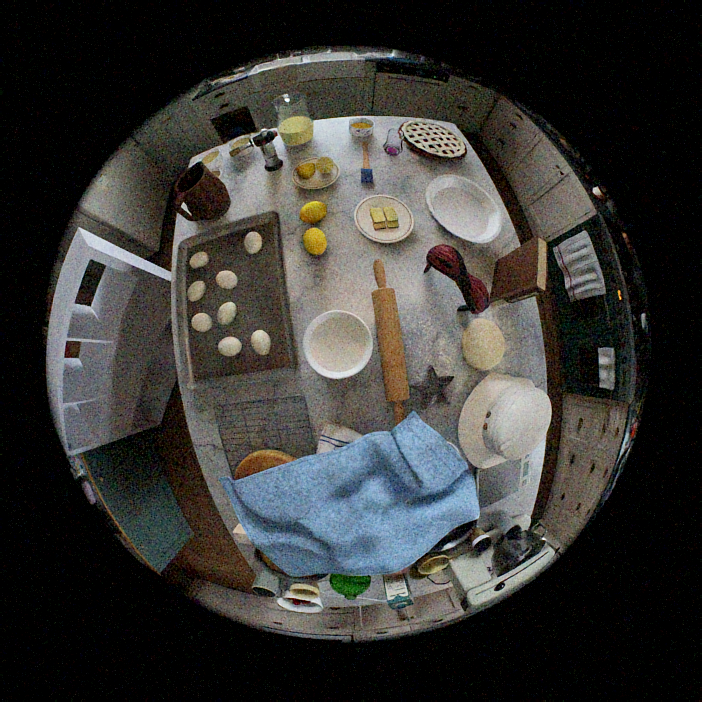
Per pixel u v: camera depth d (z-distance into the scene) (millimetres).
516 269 480
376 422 586
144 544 749
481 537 489
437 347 593
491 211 587
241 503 552
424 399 567
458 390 589
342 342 555
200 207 511
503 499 575
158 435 1481
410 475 522
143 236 1262
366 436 551
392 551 462
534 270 402
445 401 581
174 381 1481
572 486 1097
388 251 602
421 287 599
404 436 533
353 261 601
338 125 621
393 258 601
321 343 555
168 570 1386
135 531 761
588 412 1103
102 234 881
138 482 1119
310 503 515
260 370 589
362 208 593
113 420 900
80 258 408
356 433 568
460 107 1174
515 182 1415
